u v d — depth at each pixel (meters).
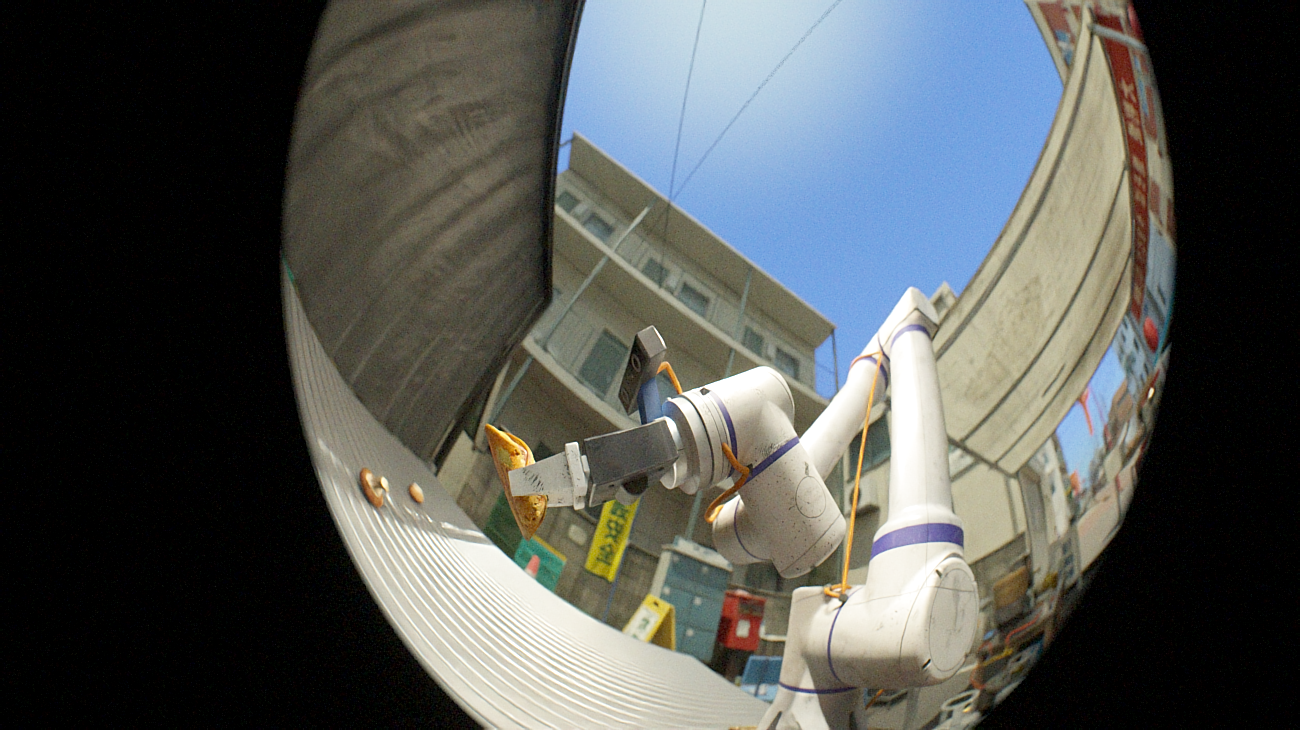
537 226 1.050
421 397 0.494
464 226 0.605
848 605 0.232
